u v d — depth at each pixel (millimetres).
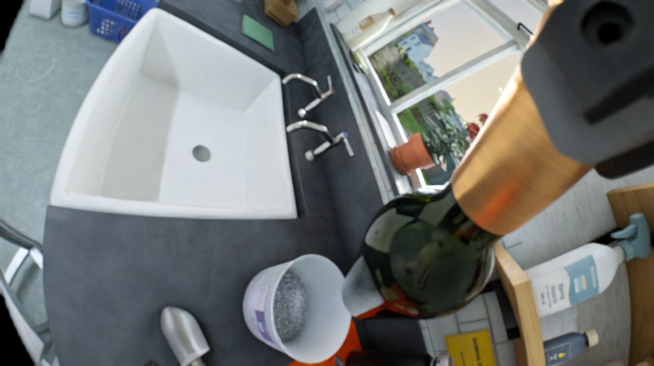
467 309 346
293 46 817
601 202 225
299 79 497
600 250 148
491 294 327
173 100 480
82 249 95
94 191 209
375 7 746
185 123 503
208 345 175
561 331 213
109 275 115
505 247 334
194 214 269
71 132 114
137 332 111
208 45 432
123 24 539
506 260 230
